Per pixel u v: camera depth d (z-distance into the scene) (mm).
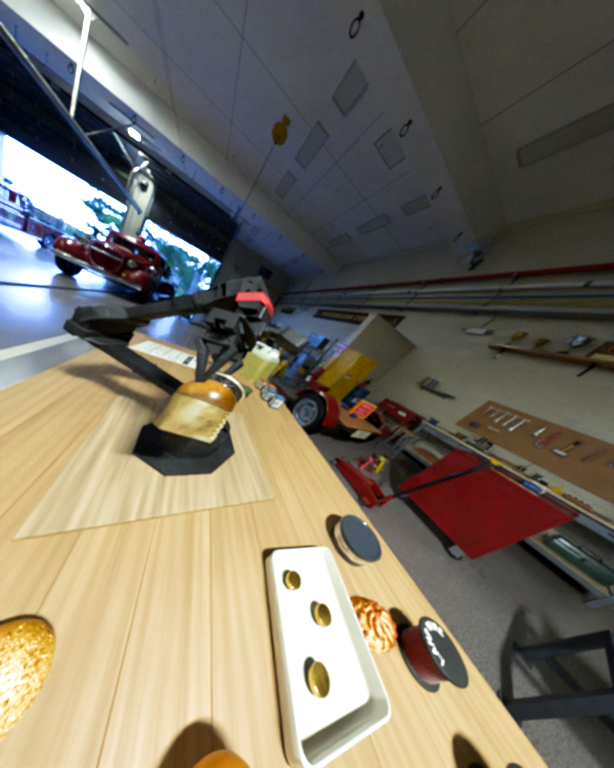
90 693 148
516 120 2712
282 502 400
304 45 2949
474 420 3185
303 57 3077
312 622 243
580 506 1964
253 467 445
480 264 4171
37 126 7733
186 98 4638
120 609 190
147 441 371
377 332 3903
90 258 4716
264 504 376
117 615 186
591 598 1864
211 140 5504
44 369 1456
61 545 211
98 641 169
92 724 139
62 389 419
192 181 7338
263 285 288
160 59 4072
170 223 10519
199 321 8348
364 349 4094
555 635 1268
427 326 4532
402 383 4434
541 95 2436
